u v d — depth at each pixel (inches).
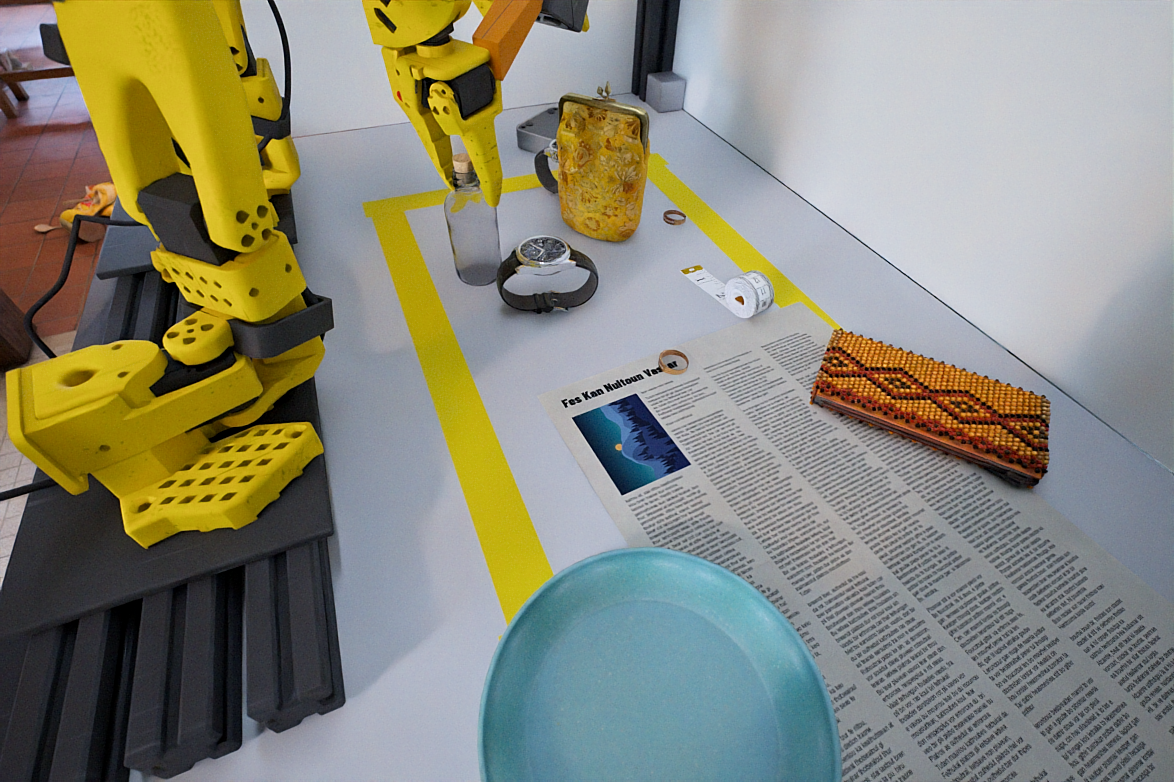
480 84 14.03
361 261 19.07
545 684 10.02
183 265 9.68
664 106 28.40
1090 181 13.70
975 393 14.82
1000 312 16.64
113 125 8.54
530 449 13.81
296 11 22.57
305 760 9.30
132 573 9.94
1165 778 9.40
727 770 9.18
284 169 17.52
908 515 12.76
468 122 14.18
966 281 17.35
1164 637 11.01
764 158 24.32
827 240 20.70
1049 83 13.92
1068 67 13.48
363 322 16.91
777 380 15.62
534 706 9.78
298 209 21.29
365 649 10.52
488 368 15.70
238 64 15.18
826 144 20.95
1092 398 14.99
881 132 18.66
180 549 10.27
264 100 15.75
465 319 17.12
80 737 8.43
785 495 13.04
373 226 20.60
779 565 11.85
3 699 9.91
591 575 10.89
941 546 12.24
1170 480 13.63
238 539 10.44
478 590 11.35
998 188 15.72
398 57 13.59
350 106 25.63
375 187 22.60
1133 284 13.47
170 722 8.77
